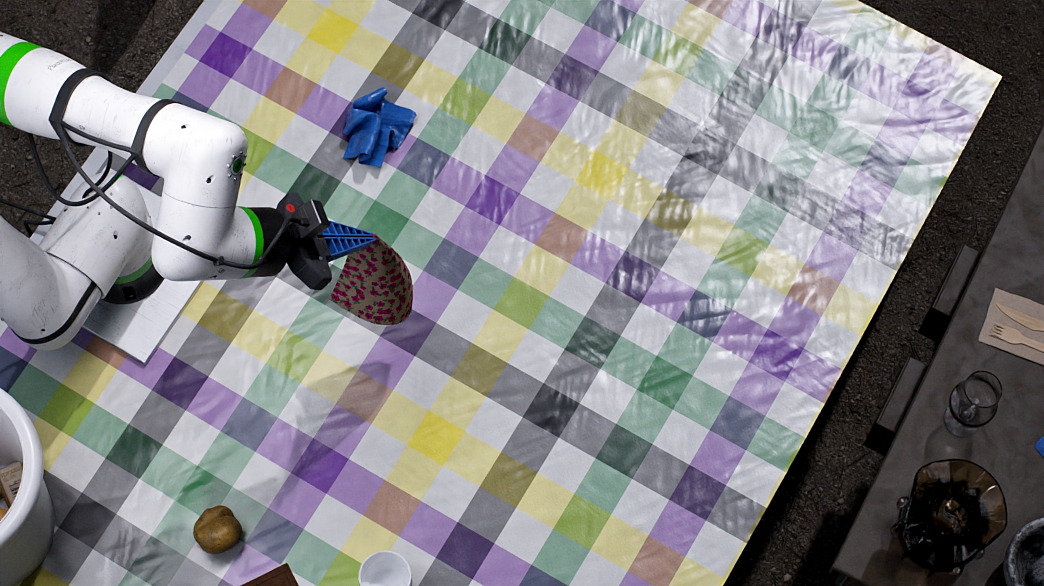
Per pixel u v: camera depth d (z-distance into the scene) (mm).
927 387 3248
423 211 3492
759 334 3415
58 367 3375
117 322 3393
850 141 3555
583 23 3636
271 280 3440
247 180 3510
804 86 3595
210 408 3352
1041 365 3265
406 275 3171
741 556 4113
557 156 3535
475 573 3253
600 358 3395
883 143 3555
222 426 3340
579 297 3436
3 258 3015
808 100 3585
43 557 3241
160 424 3340
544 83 3589
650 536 3280
